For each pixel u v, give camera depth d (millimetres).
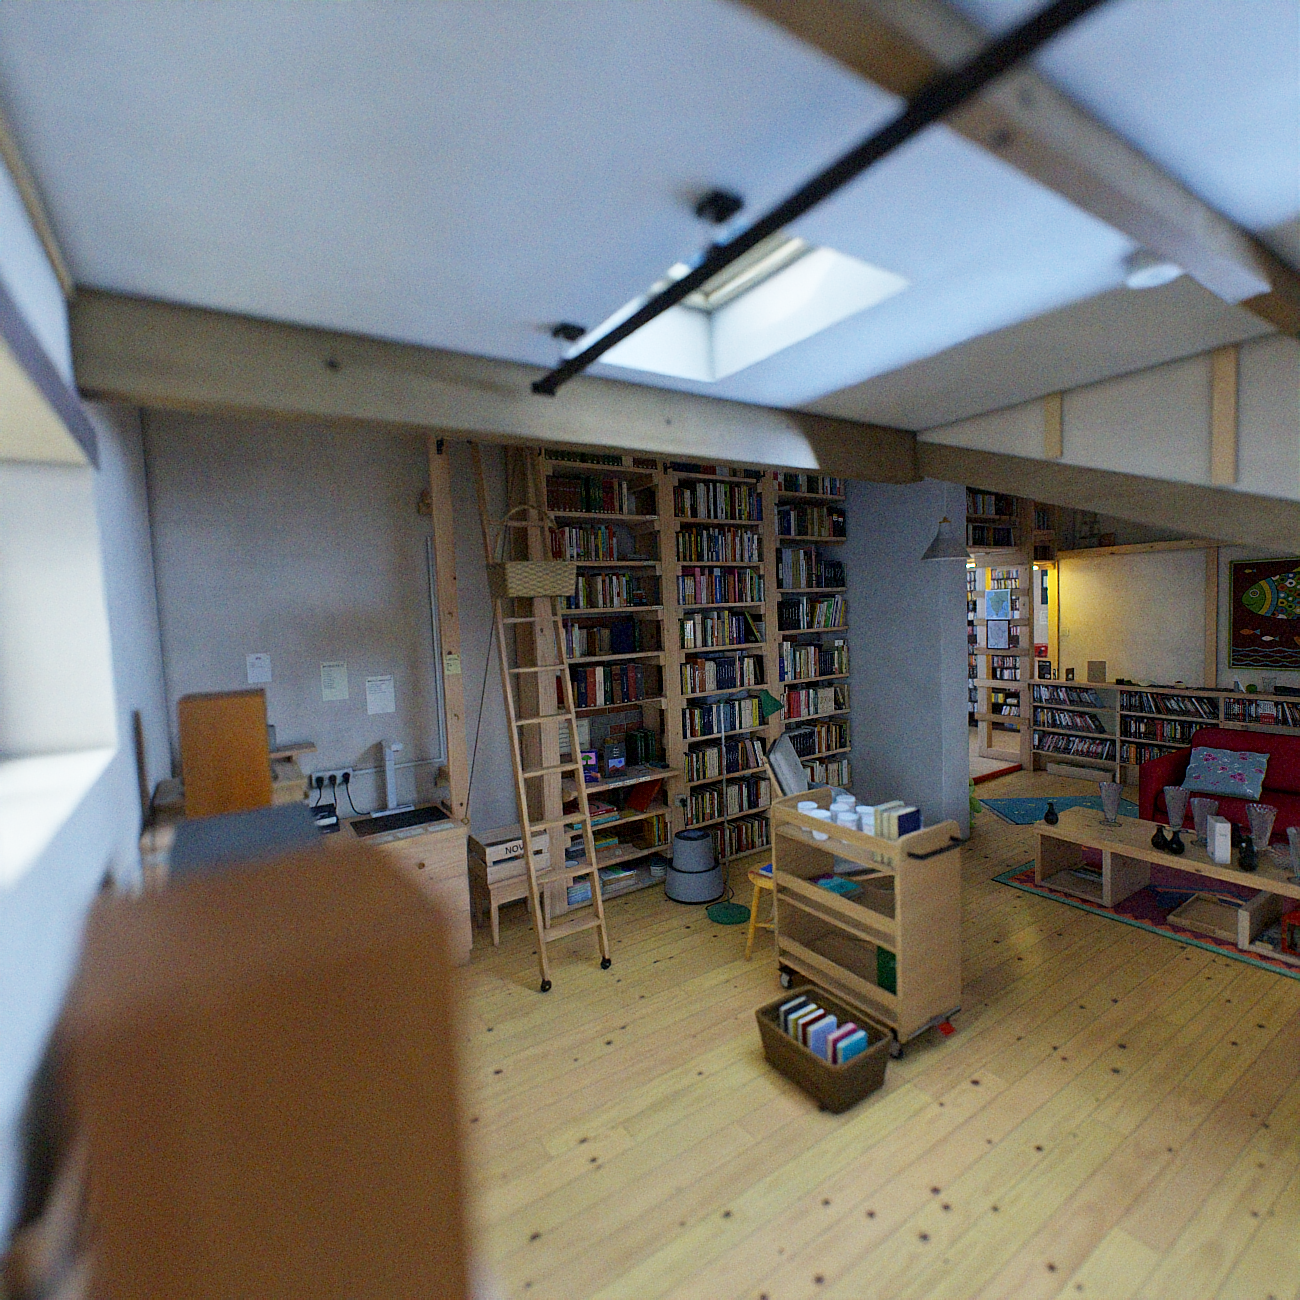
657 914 4013
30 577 1578
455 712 3667
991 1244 1891
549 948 3661
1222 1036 2720
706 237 1375
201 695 2068
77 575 1624
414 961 466
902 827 2590
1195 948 3387
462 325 1743
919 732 4969
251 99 964
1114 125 1094
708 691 4648
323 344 1723
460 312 1668
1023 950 3437
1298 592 5616
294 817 1485
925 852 2638
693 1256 1893
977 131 964
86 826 1231
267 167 1109
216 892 532
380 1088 454
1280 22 906
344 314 1652
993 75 836
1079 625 7073
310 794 3580
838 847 2842
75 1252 632
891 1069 2610
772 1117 2392
